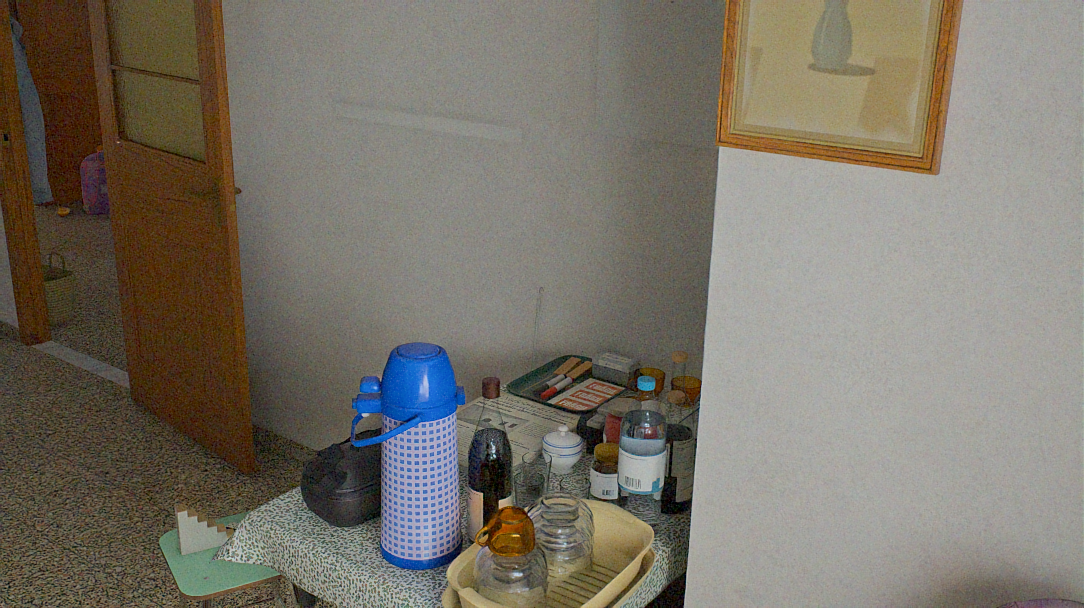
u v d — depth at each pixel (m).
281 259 3.616
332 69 3.241
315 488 1.952
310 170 3.415
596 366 2.709
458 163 3.028
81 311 5.358
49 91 7.298
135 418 4.155
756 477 1.689
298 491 2.109
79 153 7.563
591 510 1.940
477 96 2.926
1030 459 1.421
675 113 2.570
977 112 1.353
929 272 1.441
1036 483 1.424
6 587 3.037
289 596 3.034
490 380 1.855
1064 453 1.392
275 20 3.340
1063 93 1.287
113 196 4.008
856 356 1.535
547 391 2.584
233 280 3.491
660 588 1.956
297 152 3.431
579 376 2.721
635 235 2.727
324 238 3.456
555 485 2.166
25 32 7.091
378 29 3.086
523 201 2.920
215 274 3.566
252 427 3.953
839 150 1.460
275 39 3.361
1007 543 1.469
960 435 1.471
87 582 3.073
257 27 3.399
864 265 1.494
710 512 1.760
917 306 1.463
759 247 1.586
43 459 3.803
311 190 3.436
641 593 1.892
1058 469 1.402
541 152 2.842
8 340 4.939
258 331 3.796
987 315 1.408
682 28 2.503
